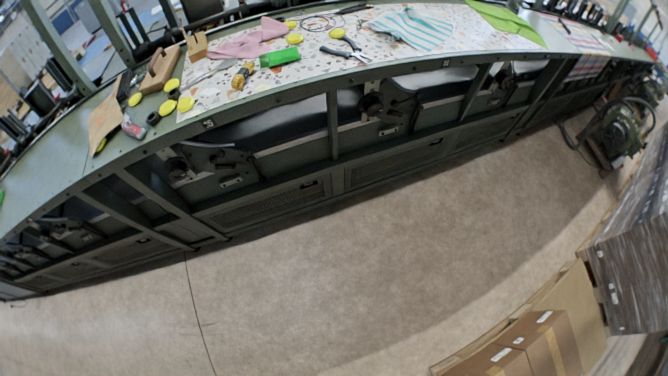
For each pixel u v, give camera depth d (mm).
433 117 1035
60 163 427
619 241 772
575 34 935
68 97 512
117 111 480
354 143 979
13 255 399
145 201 763
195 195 854
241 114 525
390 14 703
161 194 677
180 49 616
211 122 503
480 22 742
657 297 422
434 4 788
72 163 427
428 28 665
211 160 713
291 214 1238
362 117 823
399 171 1297
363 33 634
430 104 961
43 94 440
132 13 483
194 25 630
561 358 548
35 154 451
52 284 809
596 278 945
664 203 491
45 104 476
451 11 766
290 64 558
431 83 1042
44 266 628
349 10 693
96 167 420
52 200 378
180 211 790
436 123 1073
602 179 1425
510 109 1164
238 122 942
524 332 736
